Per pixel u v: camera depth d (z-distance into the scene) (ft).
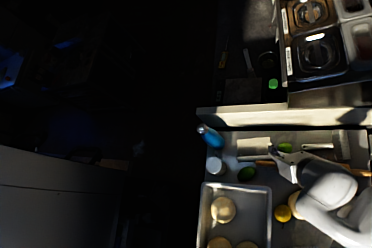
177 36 8.621
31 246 2.304
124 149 7.891
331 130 2.711
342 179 1.075
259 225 2.726
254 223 2.762
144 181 4.592
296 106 2.355
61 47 7.390
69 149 9.302
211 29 7.955
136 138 7.812
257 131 3.156
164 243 5.433
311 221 1.151
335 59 1.867
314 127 2.897
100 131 8.773
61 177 2.776
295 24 2.234
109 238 3.541
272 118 2.771
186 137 6.912
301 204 1.205
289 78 2.124
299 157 1.565
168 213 5.663
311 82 1.965
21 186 2.273
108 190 3.578
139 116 8.099
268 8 3.773
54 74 7.090
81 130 9.342
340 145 2.603
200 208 2.910
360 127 2.754
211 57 7.525
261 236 2.670
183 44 8.326
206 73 7.393
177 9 9.198
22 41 10.437
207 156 3.370
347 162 2.504
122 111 8.587
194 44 8.076
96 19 7.051
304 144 2.765
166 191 5.234
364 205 1.020
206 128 2.606
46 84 6.827
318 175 1.190
